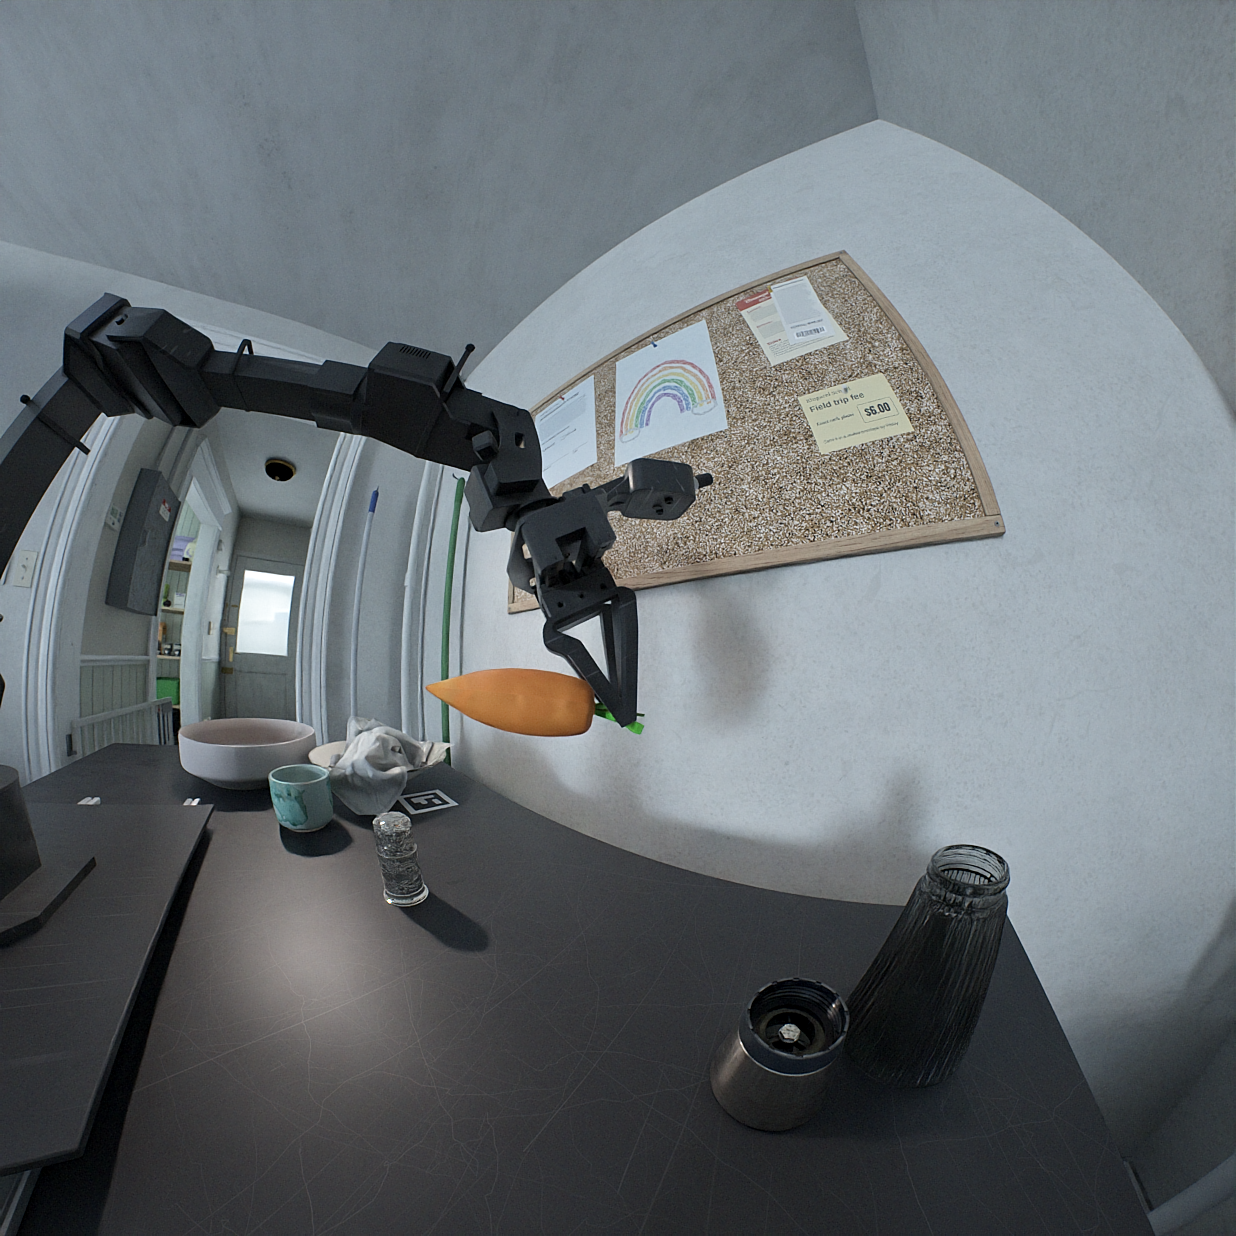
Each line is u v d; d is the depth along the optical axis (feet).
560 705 0.611
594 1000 0.409
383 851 0.664
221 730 1.229
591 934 0.631
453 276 2.539
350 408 0.497
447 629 2.987
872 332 0.916
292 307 2.088
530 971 0.486
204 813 0.569
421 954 0.474
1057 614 0.504
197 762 0.775
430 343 3.577
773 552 1.295
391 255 1.981
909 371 0.836
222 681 6.391
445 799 1.489
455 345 3.727
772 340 1.281
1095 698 0.358
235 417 3.441
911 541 0.908
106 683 1.323
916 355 0.786
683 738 1.554
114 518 1.249
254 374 0.338
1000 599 0.683
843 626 1.126
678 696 1.599
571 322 2.625
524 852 1.060
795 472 1.247
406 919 0.585
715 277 1.543
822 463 1.162
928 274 0.639
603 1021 0.352
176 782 0.725
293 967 0.290
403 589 3.950
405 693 3.587
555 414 2.460
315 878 0.620
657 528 1.720
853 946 0.415
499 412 0.619
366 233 1.581
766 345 1.306
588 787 1.919
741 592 1.436
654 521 1.736
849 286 0.936
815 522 1.189
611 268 2.338
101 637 1.261
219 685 6.305
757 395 1.360
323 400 0.456
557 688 0.625
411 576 3.760
